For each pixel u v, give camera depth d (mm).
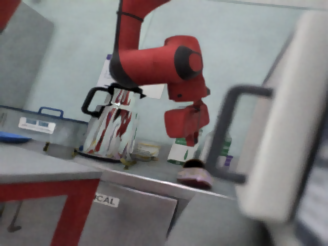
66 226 486
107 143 840
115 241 674
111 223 681
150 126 1312
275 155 259
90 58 1411
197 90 690
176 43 630
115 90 886
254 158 280
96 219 689
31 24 1327
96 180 504
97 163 763
